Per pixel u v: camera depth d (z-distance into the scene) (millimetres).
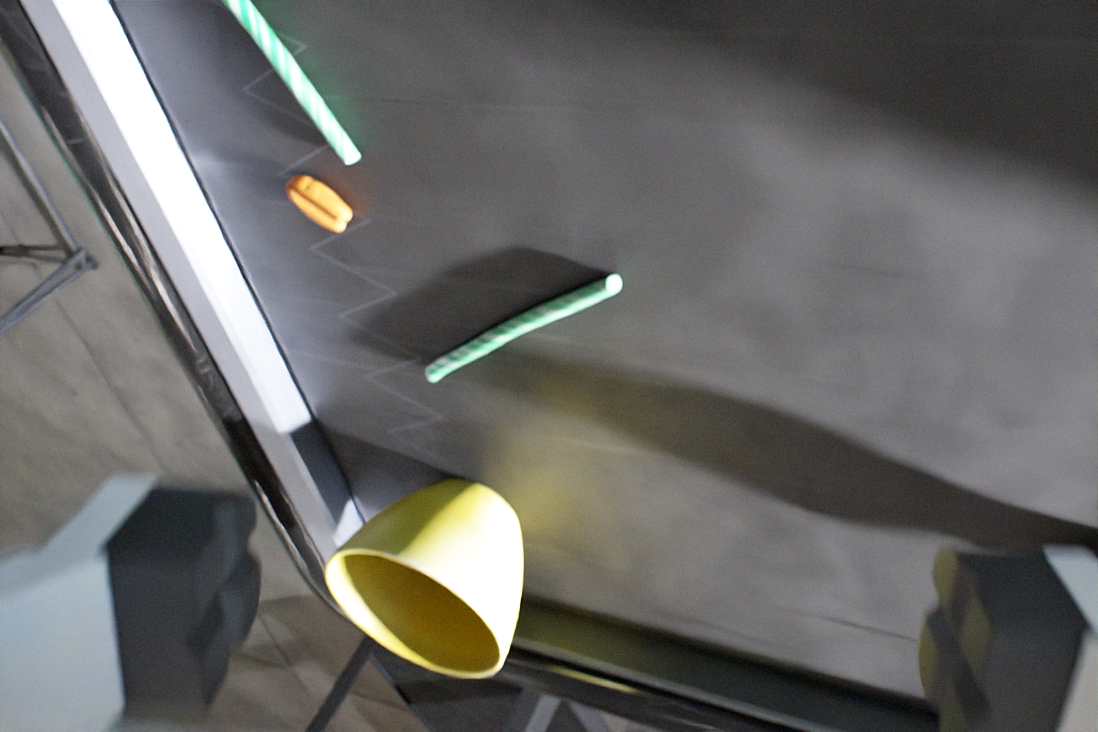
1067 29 286
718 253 388
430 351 500
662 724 606
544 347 464
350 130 424
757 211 369
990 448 398
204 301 516
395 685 2594
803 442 437
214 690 108
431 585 588
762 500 473
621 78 355
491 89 381
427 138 409
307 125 432
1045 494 402
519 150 394
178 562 99
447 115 397
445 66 382
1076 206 319
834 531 467
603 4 339
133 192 479
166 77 447
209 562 104
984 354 370
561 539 564
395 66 392
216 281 511
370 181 439
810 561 489
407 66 389
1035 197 323
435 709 2598
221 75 433
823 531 470
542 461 523
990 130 314
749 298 397
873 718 534
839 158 341
